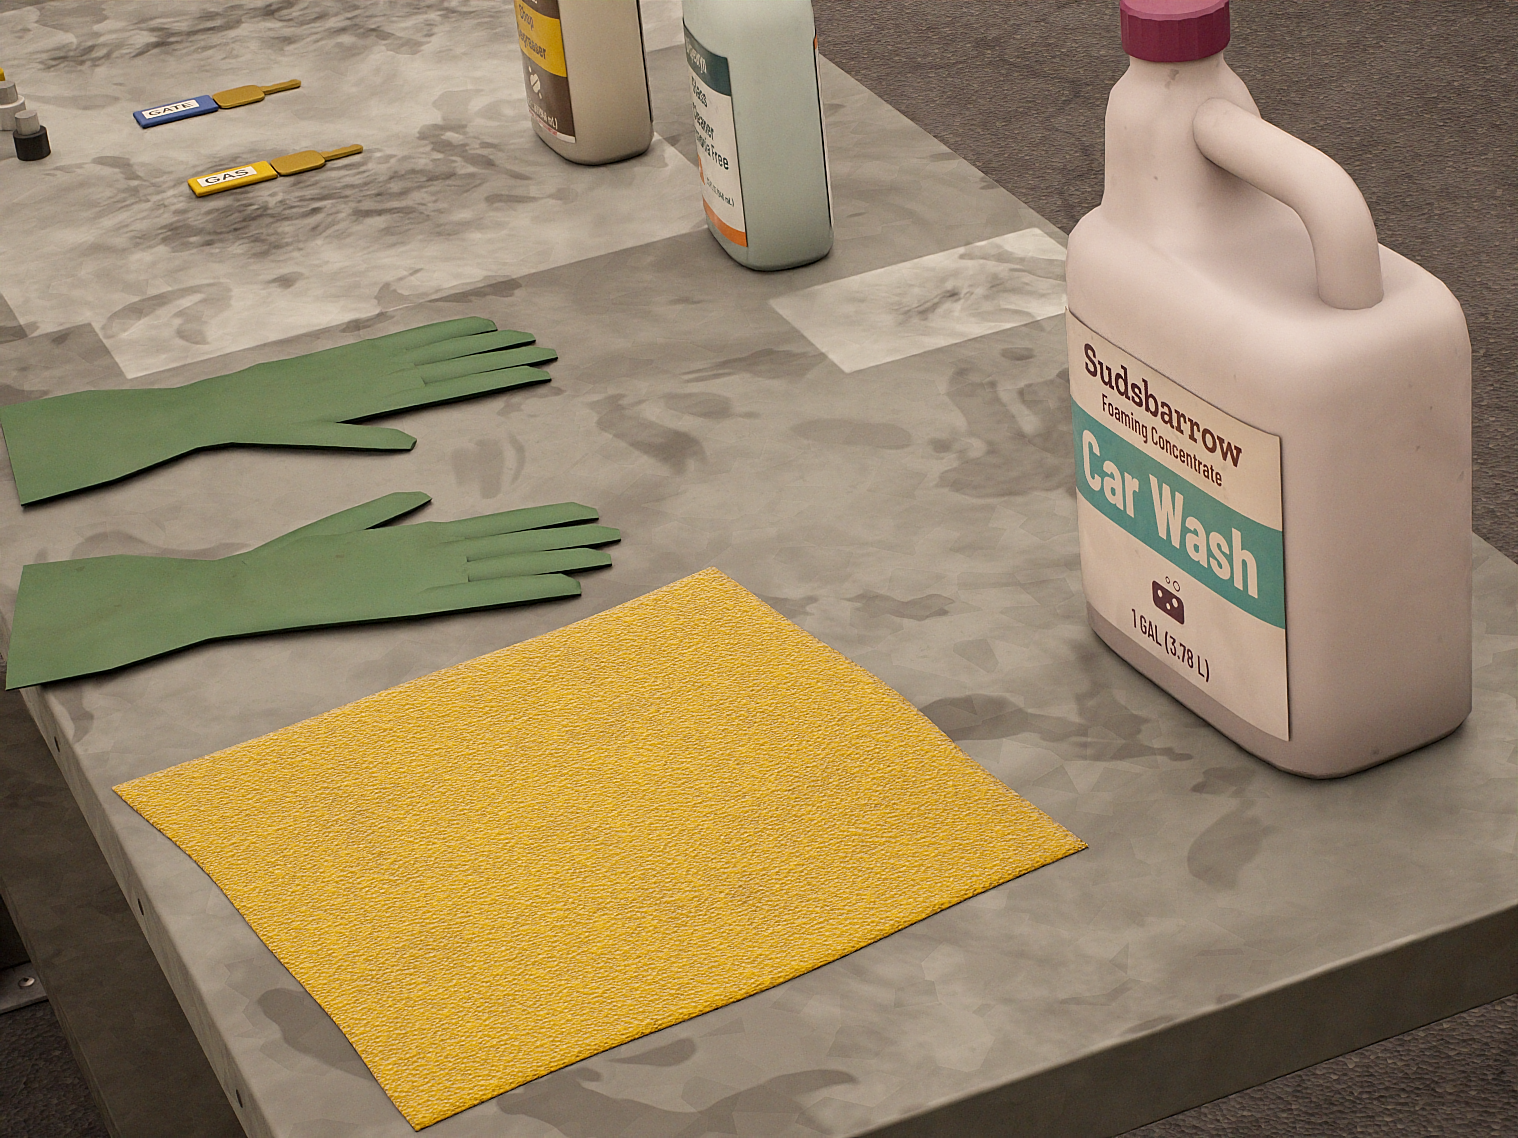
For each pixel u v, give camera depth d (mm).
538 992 1414
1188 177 1471
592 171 2134
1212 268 1454
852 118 2166
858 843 1484
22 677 1661
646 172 2125
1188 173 1471
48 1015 2941
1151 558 1528
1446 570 1467
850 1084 1345
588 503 1769
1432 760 1497
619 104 2122
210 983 1443
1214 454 1454
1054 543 1689
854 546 1705
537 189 2118
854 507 1739
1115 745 1531
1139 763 1517
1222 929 1408
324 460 1838
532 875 1487
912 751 1540
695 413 1843
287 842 1526
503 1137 1338
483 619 1679
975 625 1630
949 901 1440
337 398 1875
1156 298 1465
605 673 1623
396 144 2201
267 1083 1381
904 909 1438
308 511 1791
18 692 2856
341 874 1501
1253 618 1469
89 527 1799
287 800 1556
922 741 1546
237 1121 2342
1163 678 1553
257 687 1644
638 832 1507
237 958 1457
